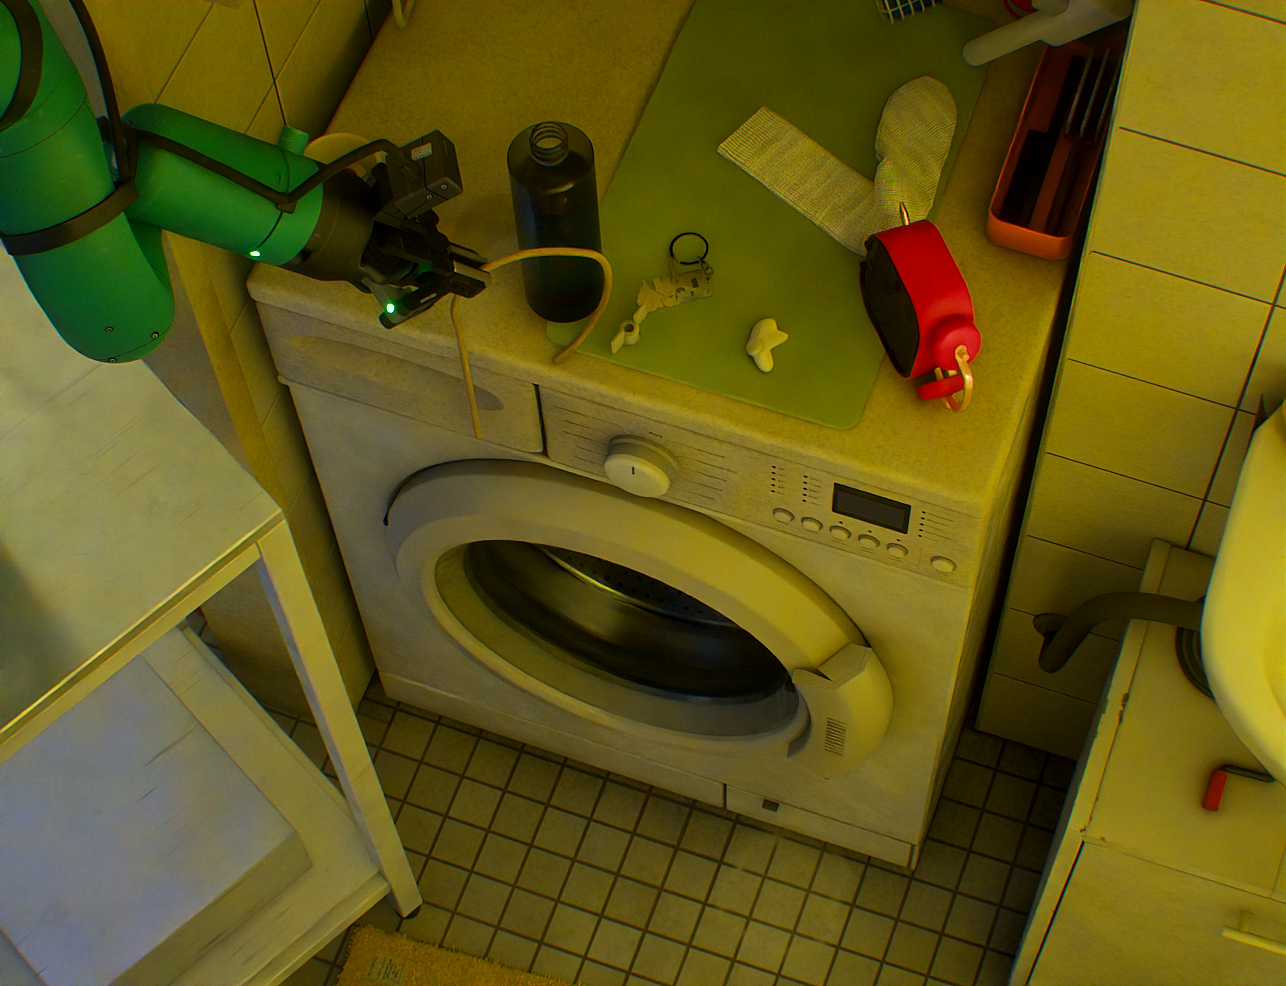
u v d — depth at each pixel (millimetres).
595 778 2544
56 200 1411
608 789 2538
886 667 2057
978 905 2462
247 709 2431
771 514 1861
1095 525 2093
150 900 2229
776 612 1960
